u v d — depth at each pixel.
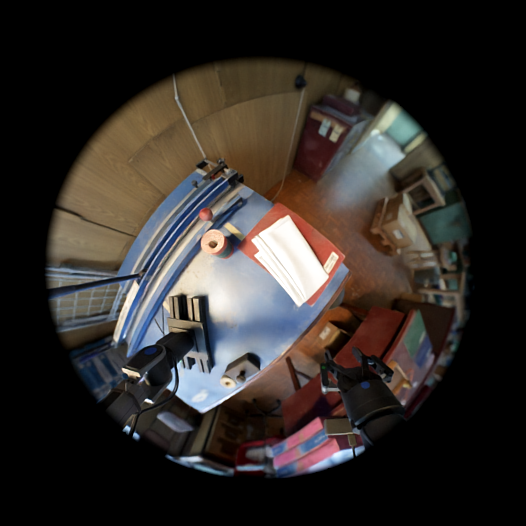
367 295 1.045
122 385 0.060
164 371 0.133
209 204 0.314
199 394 0.280
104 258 0.288
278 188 1.142
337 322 1.025
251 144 0.509
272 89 0.231
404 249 1.093
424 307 0.583
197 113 0.205
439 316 0.390
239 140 0.436
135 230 0.379
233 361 0.293
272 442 0.403
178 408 0.873
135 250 0.327
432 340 0.355
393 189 1.189
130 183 0.235
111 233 0.274
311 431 0.212
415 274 1.027
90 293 0.261
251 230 0.328
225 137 0.373
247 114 0.317
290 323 0.308
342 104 0.316
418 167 0.717
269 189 1.138
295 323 0.308
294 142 0.727
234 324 0.308
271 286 0.317
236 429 0.654
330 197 1.139
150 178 0.284
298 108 0.403
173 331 0.255
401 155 1.349
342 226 1.109
